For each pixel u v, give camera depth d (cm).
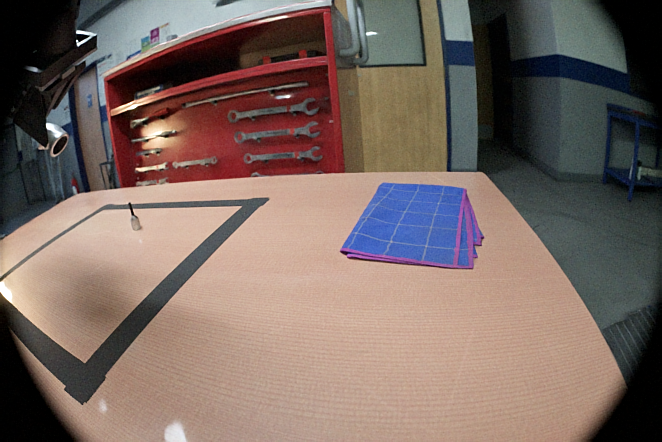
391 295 25.5
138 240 40.2
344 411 15.4
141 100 88.2
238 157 98.0
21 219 341.2
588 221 172.7
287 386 17.5
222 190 59.4
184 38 76.5
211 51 97.6
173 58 91.2
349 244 33.0
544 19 214.3
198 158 101.2
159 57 82.2
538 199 220.3
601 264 124.4
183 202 55.0
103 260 34.7
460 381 16.2
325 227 39.3
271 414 15.4
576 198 214.1
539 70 262.1
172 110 98.9
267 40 98.3
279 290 27.6
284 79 88.7
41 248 39.8
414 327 21.6
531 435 10.9
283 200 50.2
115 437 11.7
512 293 23.0
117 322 22.9
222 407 15.7
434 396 15.5
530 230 32.7
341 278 28.6
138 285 28.9
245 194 55.3
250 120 94.1
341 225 39.5
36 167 418.3
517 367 15.9
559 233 164.7
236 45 96.9
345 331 22.0
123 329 22.0
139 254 35.9
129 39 283.3
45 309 23.1
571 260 135.4
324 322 23.2
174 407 15.2
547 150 276.9
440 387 16.1
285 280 29.0
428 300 24.2
